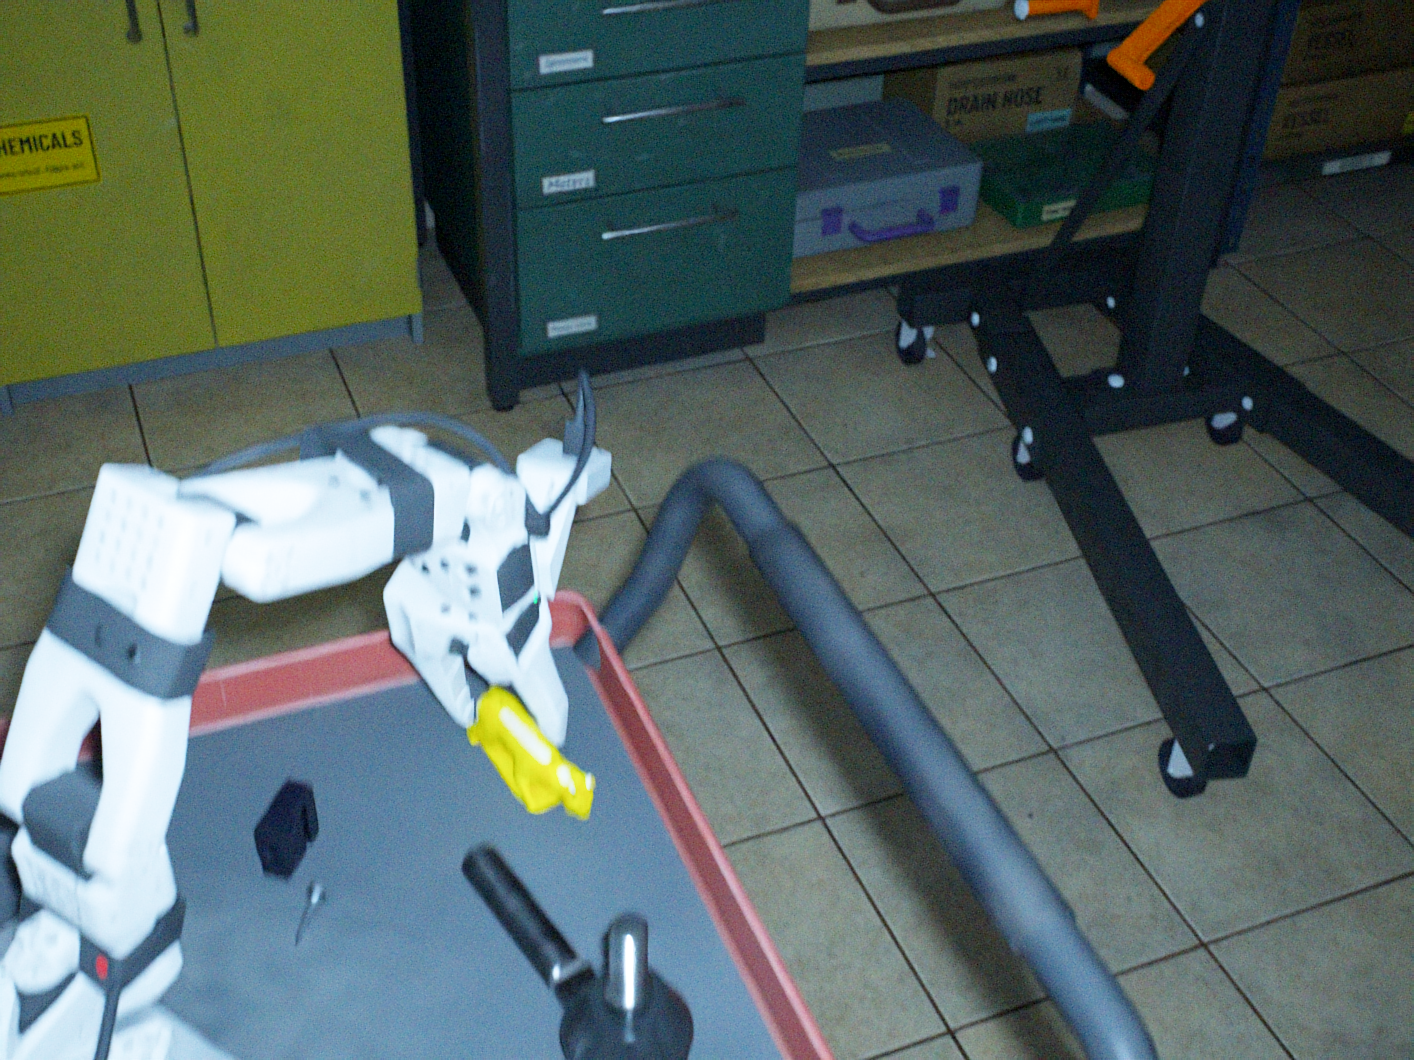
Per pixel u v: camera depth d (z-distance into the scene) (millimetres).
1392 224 3055
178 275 2405
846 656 712
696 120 2322
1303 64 2820
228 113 2296
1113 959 1756
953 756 666
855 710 702
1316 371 2660
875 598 2198
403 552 692
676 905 781
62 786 633
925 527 2318
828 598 737
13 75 2161
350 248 2483
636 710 840
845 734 2001
